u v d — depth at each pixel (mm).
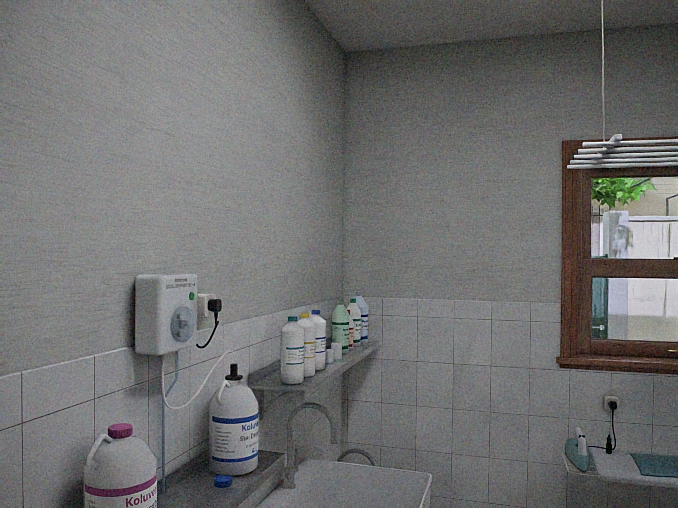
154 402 1432
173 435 1517
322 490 2399
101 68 1237
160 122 1460
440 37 2915
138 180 1375
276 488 2189
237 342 1887
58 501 1111
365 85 3126
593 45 2763
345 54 3164
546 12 2581
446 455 2964
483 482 2903
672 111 2651
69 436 1143
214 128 1737
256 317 2036
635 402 2685
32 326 1060
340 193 3097
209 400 1706
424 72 3025
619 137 1664
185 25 1567
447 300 2970
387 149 3085
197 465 1623
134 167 1359
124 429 1129
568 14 2595
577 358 2751
